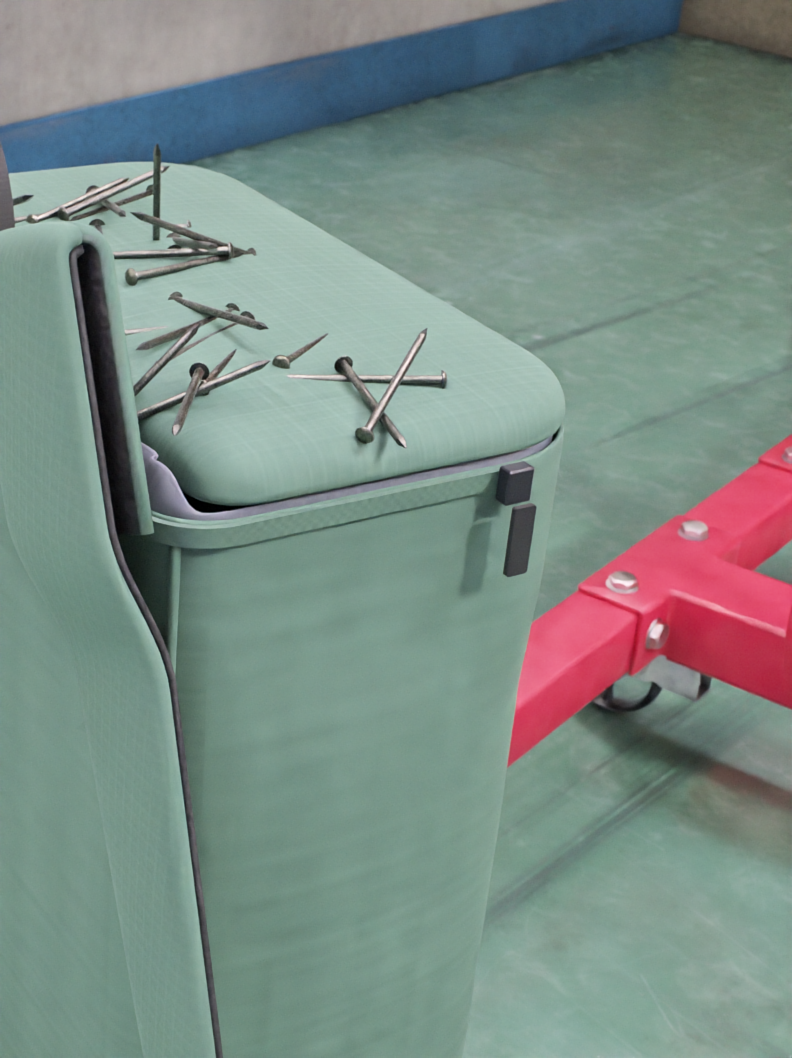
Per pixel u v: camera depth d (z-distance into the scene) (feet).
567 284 7.110
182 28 7.762
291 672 1.937
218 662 1.886
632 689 4.638
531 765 4.319
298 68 8.398
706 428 6.046
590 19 10.136
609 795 4.240
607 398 6.196
